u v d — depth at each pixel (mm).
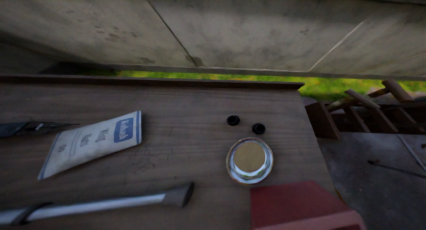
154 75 1285
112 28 753
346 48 978
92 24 722
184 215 172
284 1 611
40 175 176
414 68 1341
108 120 236
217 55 1052
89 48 932
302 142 262
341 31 809
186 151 228
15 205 163
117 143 208
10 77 262
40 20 691
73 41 856
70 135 209
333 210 138
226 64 1202
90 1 593
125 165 205
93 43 879
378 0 602
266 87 352
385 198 755
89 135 208
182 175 203
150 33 796
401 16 700
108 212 167
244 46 942
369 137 1034
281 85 337
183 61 1131
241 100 325
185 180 199
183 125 262
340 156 902
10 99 263
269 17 698
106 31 775
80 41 858
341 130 920
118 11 646
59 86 298
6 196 168
